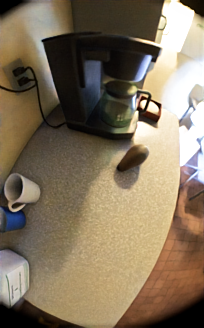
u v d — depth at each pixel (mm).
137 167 346
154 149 376
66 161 353
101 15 175
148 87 1161
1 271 95
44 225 263
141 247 238
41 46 208
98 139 389
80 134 398
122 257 226
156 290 568
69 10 153
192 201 1092
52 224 267
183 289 478
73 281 183
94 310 121
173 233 937
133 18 161
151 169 343
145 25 173
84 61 165
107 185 322
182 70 720
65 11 148
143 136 399
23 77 220
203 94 789
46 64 284
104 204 298
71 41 121
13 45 127
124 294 156
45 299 128
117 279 189
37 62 243
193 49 396
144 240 248
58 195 306
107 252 235
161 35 353
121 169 316
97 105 407
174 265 722
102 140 388
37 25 131
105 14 169
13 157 337
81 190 315
